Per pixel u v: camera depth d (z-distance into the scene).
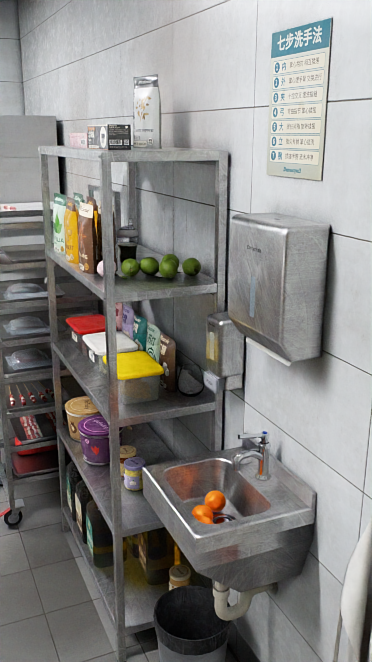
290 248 1.502
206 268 2.219
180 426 2.630
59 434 2.920
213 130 2.049
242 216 1.695
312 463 1.738
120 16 2.721
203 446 2.430
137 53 2.588
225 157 1.951
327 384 1.629
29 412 2.992
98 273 2.140
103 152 1.801
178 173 2.347
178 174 2.348
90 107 3.290
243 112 1.861
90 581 2.760
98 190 3.100
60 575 2.797
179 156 1.896
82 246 2.214
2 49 4.756
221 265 2.048
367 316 1.453
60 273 3.433
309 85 1.545
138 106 2.146
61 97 3.825
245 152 1.877
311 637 1.851
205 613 2.299
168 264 2.102
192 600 2.299
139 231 2.817
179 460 1.995
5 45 4.756
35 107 4.552
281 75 1.650
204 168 2.142
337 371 1.584
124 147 1.980
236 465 1.840
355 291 1.482
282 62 1.639
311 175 1.580
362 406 1.508
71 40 3.475
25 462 3.267
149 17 2.429
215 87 2.003
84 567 2.849
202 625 2.314
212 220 2.132
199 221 2.228
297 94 1.595
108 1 2.841
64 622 2.528
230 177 1.980
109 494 2.397
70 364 2.543
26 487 3.492
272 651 2.093
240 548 1.681
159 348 2.364
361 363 1.493
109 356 1.981
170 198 2.446
